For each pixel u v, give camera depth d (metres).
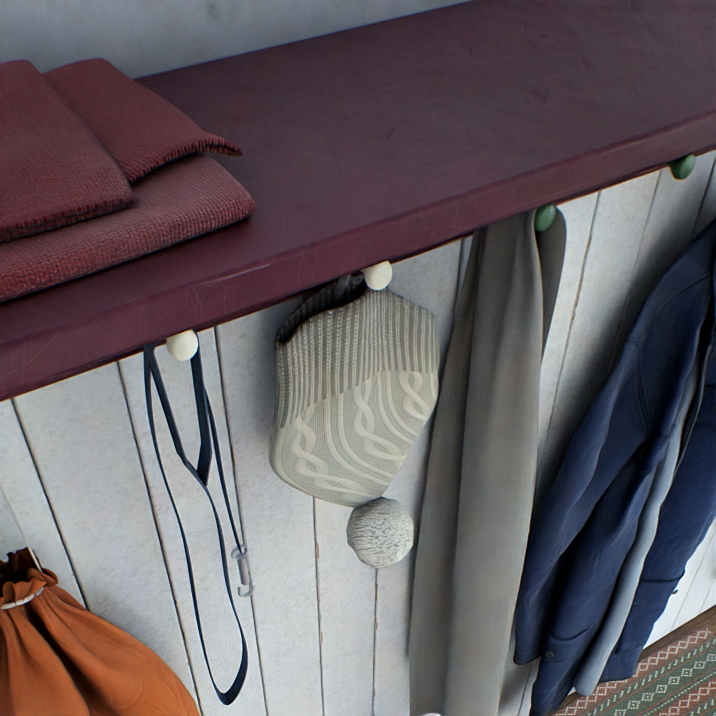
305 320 0.738
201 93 0.579
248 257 0.446
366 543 0.892
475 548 1.029
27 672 0.784
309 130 0.543
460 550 1.062
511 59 0.618
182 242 0.456
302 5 0.630
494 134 0.539
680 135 0.556
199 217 0.448
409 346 0.797
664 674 1.866
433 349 0.809
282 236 0.460
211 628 1.015
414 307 0.773
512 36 0.647
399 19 0.670
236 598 1.005
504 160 0.516
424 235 0.492
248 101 0.571
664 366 1.106
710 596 1.940
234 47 0.622
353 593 1.134
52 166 0.441
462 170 0.508
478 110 0.562
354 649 1.226
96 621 0.818
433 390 0.857
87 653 0.805
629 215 0.958
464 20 0.668
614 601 1.417
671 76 0.598
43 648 0.774
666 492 1.269
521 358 0.845
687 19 0.670
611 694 1.832
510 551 1.027
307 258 0.457
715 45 0.635
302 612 1.097
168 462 0.818
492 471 0.943
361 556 0.916
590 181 0.538
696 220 1.034
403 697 1.410
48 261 0.417
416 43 0.637
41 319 0.410
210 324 0.724
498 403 0.885
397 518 0.890
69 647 0.790
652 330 1.066
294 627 1.109
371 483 0.876
